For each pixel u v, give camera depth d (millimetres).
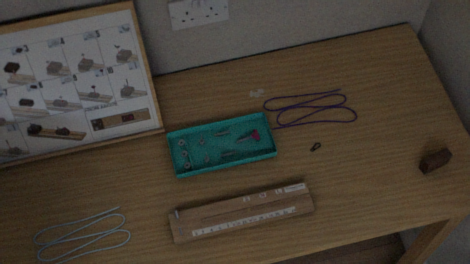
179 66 1450
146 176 1319
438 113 1382
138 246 1243
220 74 1445
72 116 1298
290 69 1448
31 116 1276
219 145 1349
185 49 1398
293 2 1345
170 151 1322
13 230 1265
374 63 1452
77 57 1217
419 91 1412
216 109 1398
